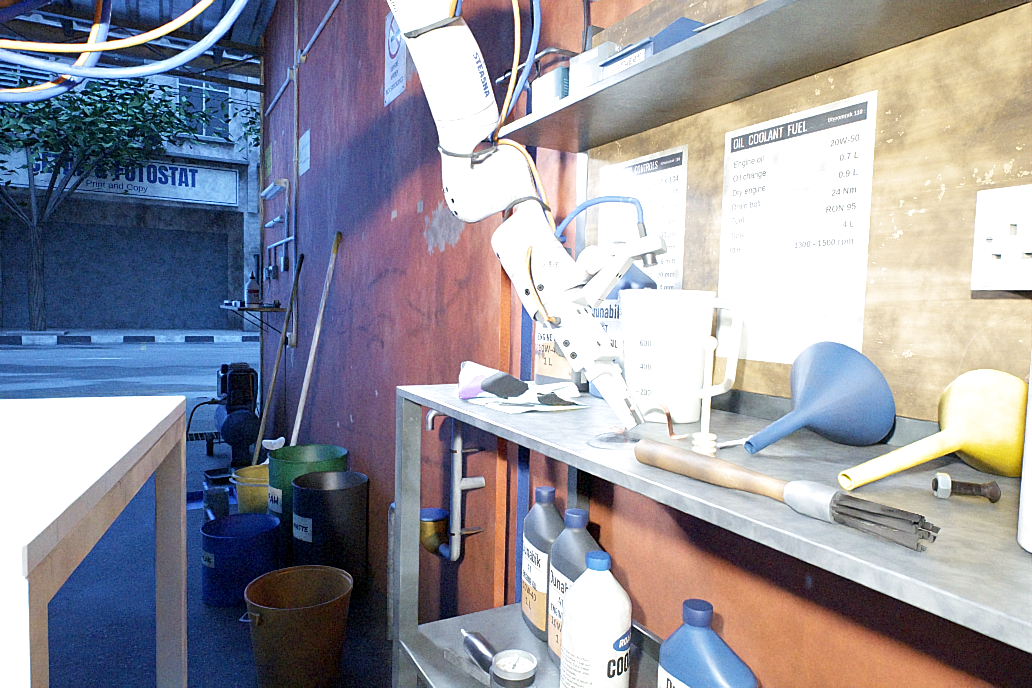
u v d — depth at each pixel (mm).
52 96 476
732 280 864
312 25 3272
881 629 726
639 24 1026
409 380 2065
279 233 4178
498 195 750
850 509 407
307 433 3456
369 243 2437
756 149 828
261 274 4813
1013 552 375
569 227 1264
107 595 2260
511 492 1479
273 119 4351
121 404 623
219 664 1854
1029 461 370
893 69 675
